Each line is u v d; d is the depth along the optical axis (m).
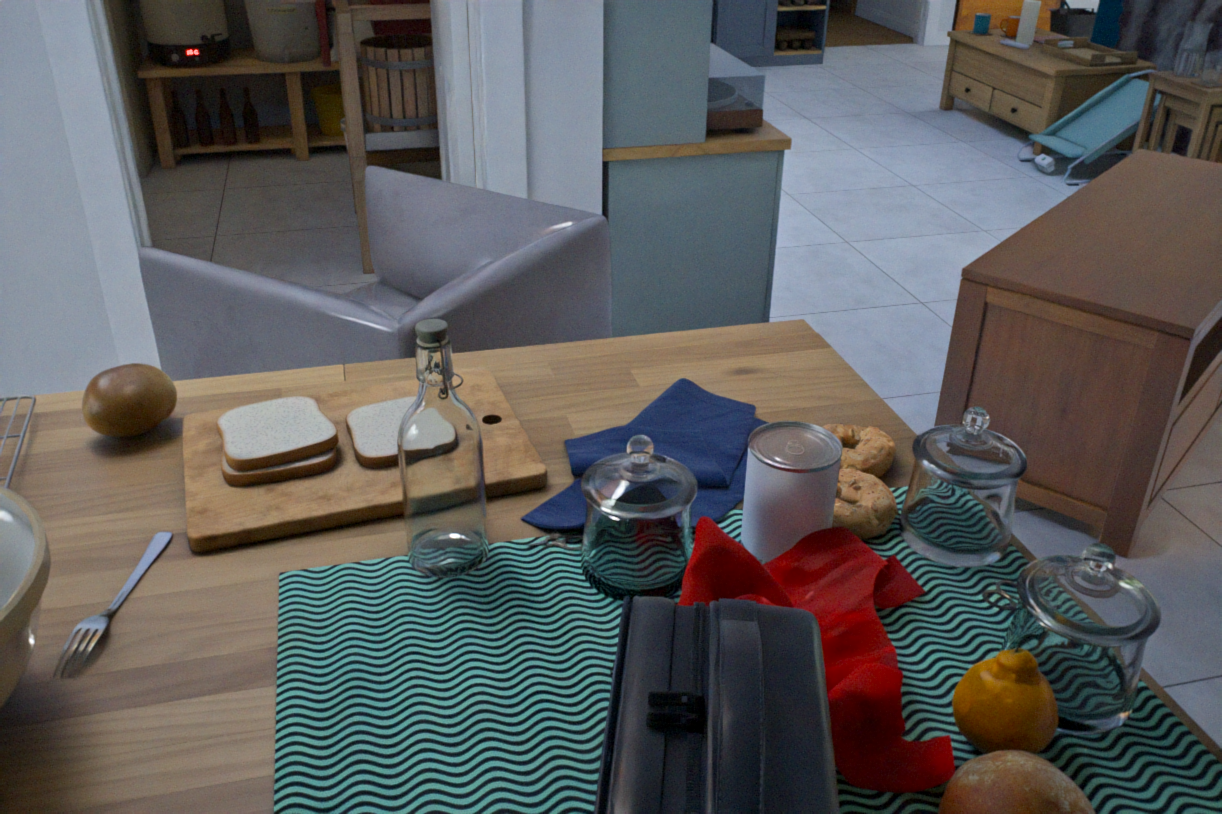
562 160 2.643
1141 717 0.816
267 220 4.412
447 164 3.257
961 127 5.781
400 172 2.599
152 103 4.856
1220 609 2.334
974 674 0.772
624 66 2.586
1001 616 0.915
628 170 2.712
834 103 6.214
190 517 1.001
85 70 2.281
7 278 2.459
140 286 2.522
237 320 2.056
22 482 1.081
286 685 0.836
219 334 2.103
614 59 2.572
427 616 0.908
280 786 0.751
